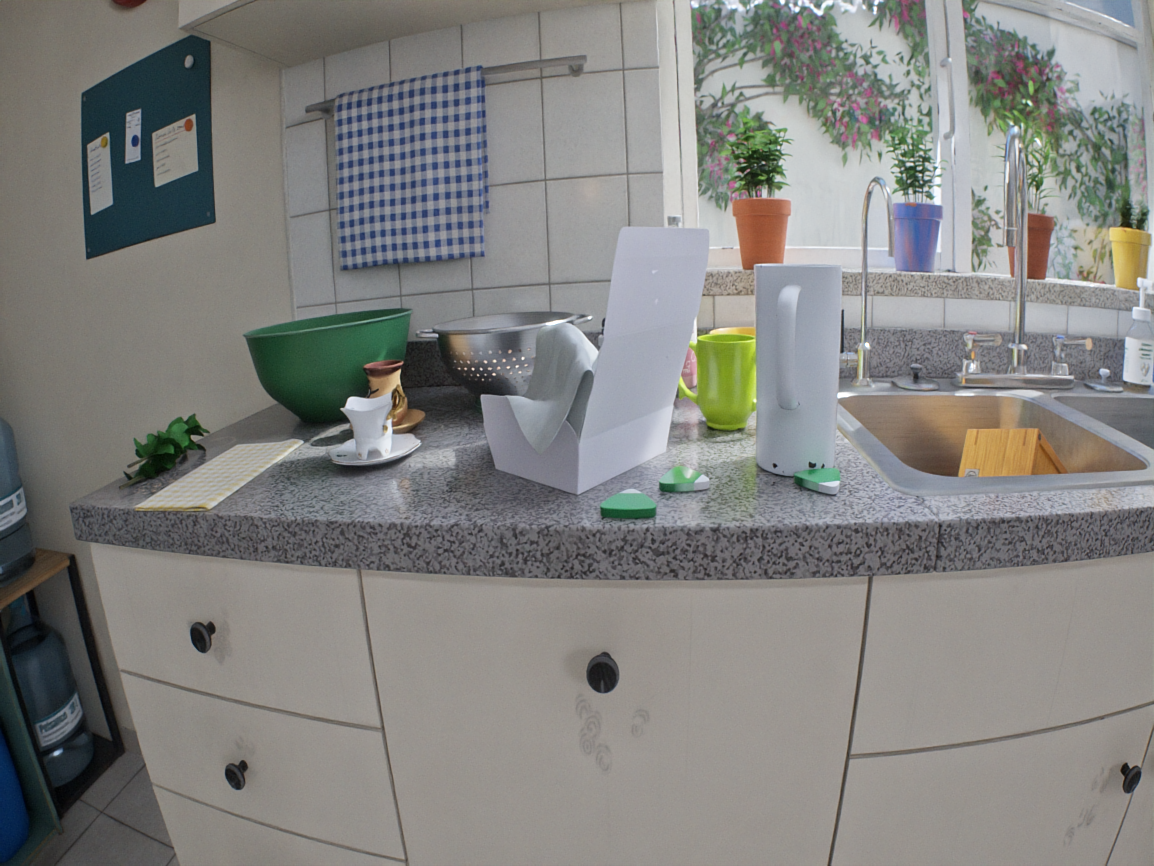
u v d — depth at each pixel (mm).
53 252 1276
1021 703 502
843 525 478
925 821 544
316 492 629
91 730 1624
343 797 654
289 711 642
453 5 931
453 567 541
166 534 597
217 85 1116
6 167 1260
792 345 512
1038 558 452
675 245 563
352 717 625
